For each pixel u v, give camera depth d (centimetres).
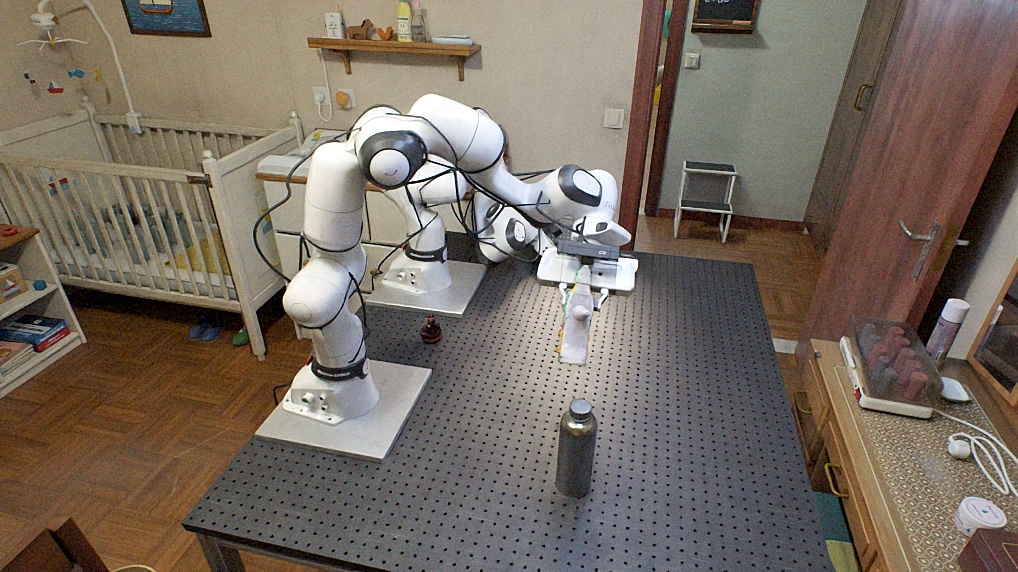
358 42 242.6
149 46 285.6
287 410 136.9
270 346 288.2
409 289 183.7
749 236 398.4
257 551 114.4
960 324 150.6
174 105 299.1
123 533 197.6
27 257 266.9
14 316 286.1
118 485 214.8
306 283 113.5
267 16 263.9
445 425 136.5
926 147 175.0
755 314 177.7
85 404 251.7
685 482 122.6
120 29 284.8
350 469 125.0
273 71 276.6
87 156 308.5
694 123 387.9
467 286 187.3
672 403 143.4
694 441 132.6
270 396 256.9
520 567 105.8
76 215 306.7
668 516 115.4
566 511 116.2
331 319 118.3
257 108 288.5
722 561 107.1
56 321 279.6
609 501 118.3
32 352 267.7
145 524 200.7
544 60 244.8
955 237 157.6
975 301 167.3
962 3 165.3
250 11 264.6
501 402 143.3
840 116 350.0
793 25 346.9
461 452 129.3
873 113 222.8
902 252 181.2
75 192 252.5
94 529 198.9
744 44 358.0
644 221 418.4
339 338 125.3
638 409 141.5
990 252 163.3
